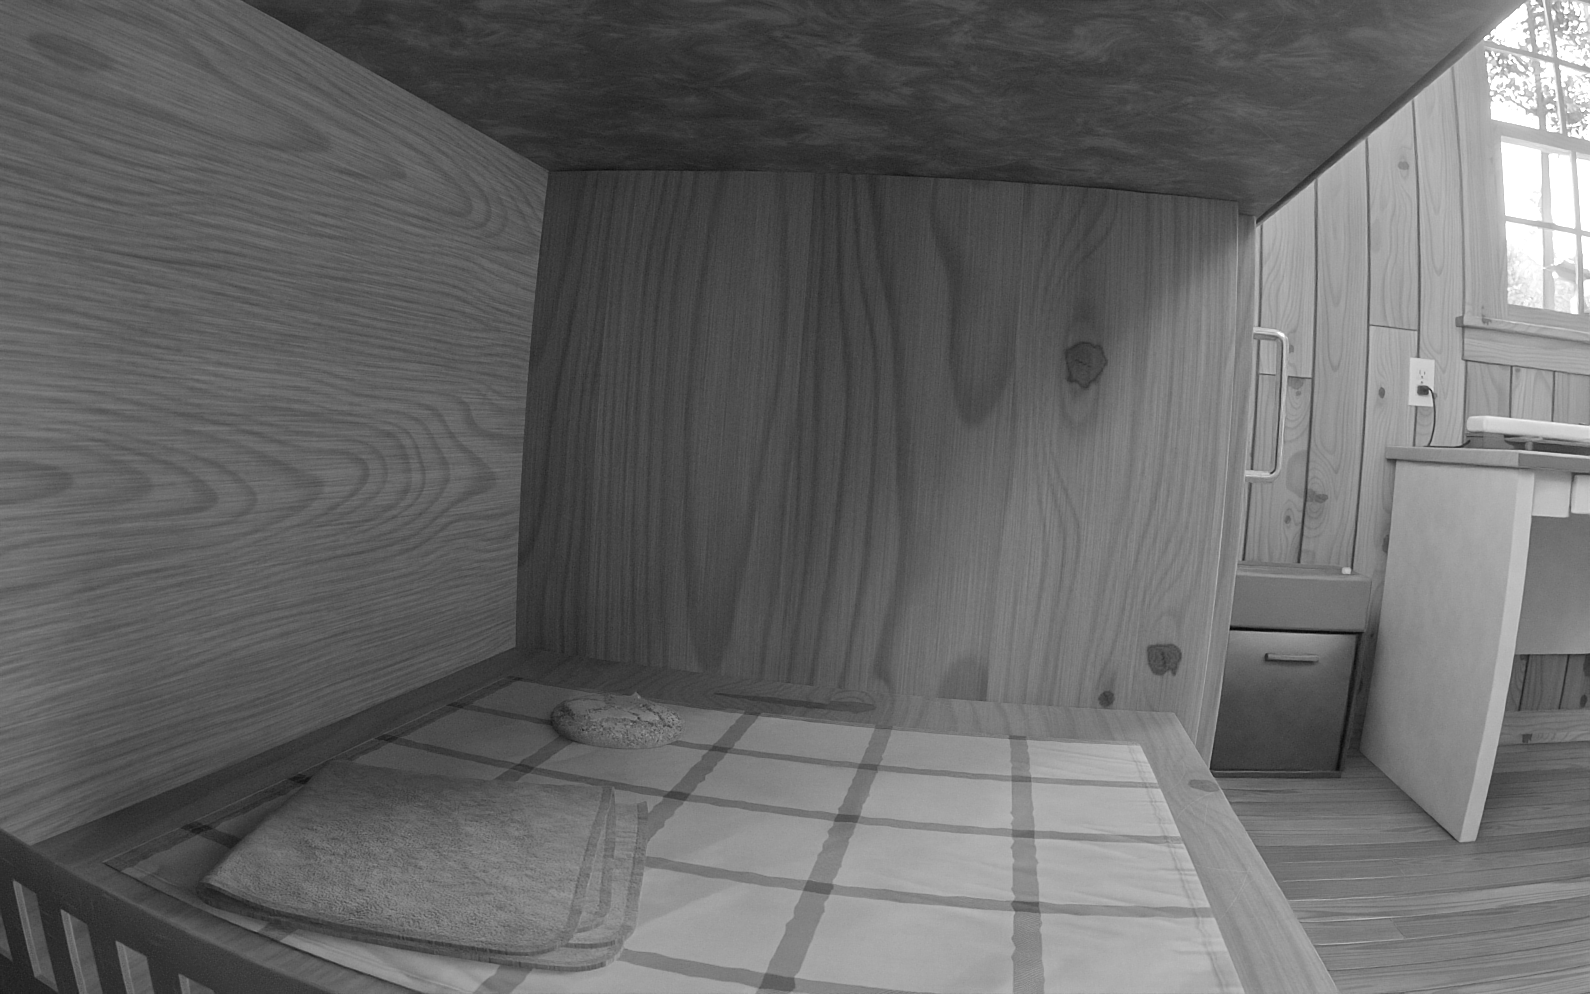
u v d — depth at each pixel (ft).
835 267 2.482
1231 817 1.641
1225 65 1.483
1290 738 6.720
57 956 0.618
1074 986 1.065
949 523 2.447
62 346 1.064
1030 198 2.418
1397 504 7.211
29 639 1.007
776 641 2.504
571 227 2.575
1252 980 1.055
